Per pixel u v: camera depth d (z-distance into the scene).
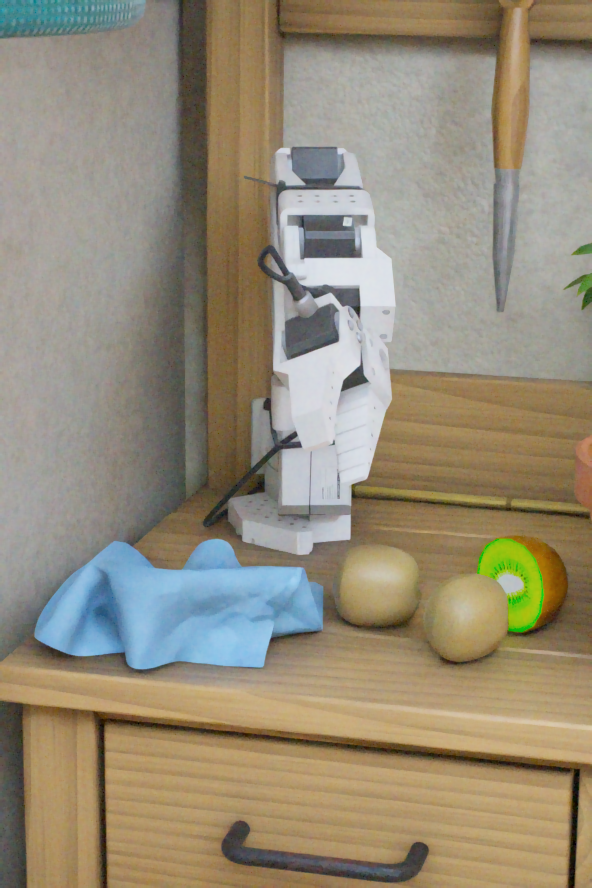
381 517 1.440
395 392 1.480
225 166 1.446
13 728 1.262
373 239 1.198
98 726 1.184
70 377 1.313
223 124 1.439
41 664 1.163
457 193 1.458
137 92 1.396
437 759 1.134
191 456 1.556
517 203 1.380
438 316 1.483
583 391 1.446
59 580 1.320
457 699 1.117
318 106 1.468
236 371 1.480
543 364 1.472
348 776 1.149
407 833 1.148
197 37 1.477
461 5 1.403
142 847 1.192
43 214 1.250
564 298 1.457
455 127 1.447
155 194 1.447
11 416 1.224
